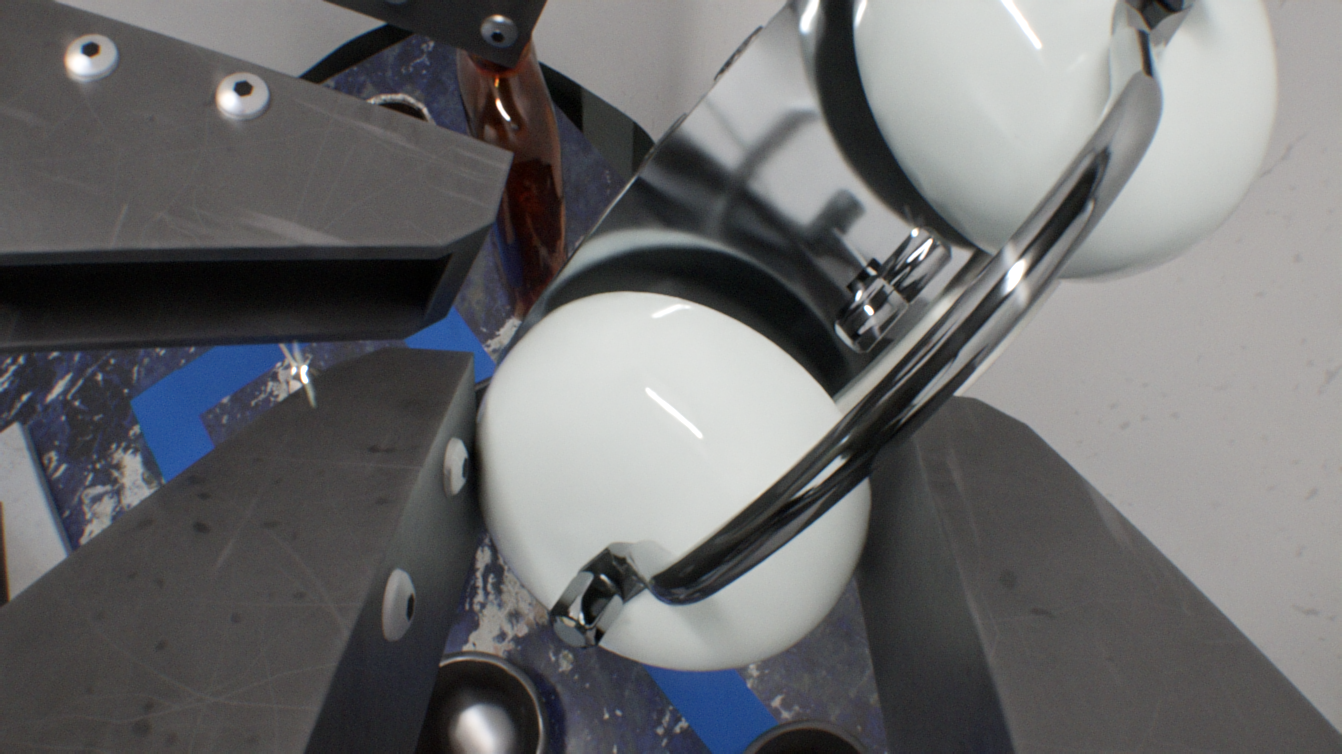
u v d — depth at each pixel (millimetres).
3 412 478
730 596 87
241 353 510
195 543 64
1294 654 298
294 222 83
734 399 84
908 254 80
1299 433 261
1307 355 248
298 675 54
